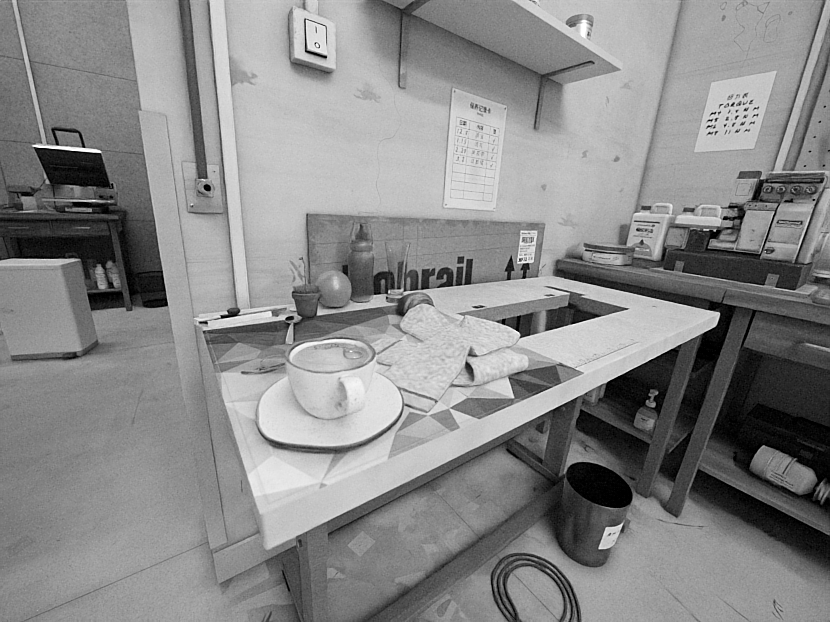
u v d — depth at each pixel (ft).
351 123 2.600
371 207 2.887
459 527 3.643
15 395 5.357
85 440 4.513
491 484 4.252
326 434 1.085
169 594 2.836
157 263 11.342
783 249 3.183
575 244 4.927
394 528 3.584
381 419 1.169
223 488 2.778
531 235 4.206
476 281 3.826
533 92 3.632
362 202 2.827
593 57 3.148
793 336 2.973
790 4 4.053
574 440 5.193
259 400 1.213
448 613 2.846
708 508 4.067
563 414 4.050
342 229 2.748
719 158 4.795
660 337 2.345
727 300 3.256
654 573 3.268
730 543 3.621
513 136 3.633
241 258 2.360
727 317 4.956
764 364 4.692
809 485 3.393
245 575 3.031
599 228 5.210
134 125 10.097
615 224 5.476
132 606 2.729
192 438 2.518
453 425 1.236
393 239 3.053
